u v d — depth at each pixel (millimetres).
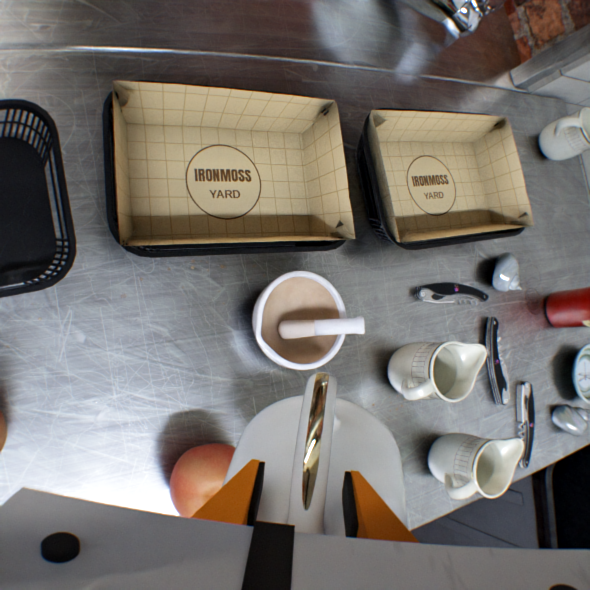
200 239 487
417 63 671
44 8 464
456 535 1243
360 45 631
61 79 465
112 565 69
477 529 1164
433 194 643
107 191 427
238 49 553
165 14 520
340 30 620
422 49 679
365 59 631
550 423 697
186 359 486
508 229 661
